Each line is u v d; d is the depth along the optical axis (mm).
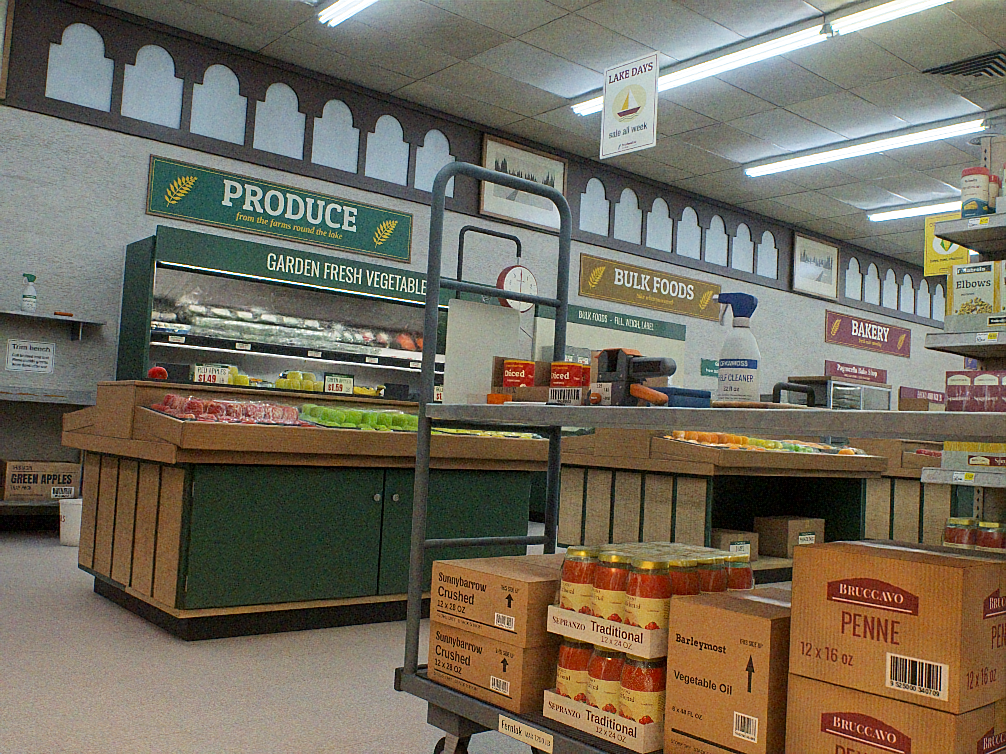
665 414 1651
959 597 1313
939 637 1329
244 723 2550
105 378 6680
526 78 7673
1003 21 6178
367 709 2743
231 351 6822
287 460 3563
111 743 2331
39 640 3330
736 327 1977
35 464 5949
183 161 7044
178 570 3402
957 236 2748
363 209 8049
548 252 9432
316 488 3706
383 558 3900
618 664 1791
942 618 1328
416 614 2190
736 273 11372
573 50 7060
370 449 3742
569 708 1840
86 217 6609
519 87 7878
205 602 3411
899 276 13922
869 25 6103
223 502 3461
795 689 1498
